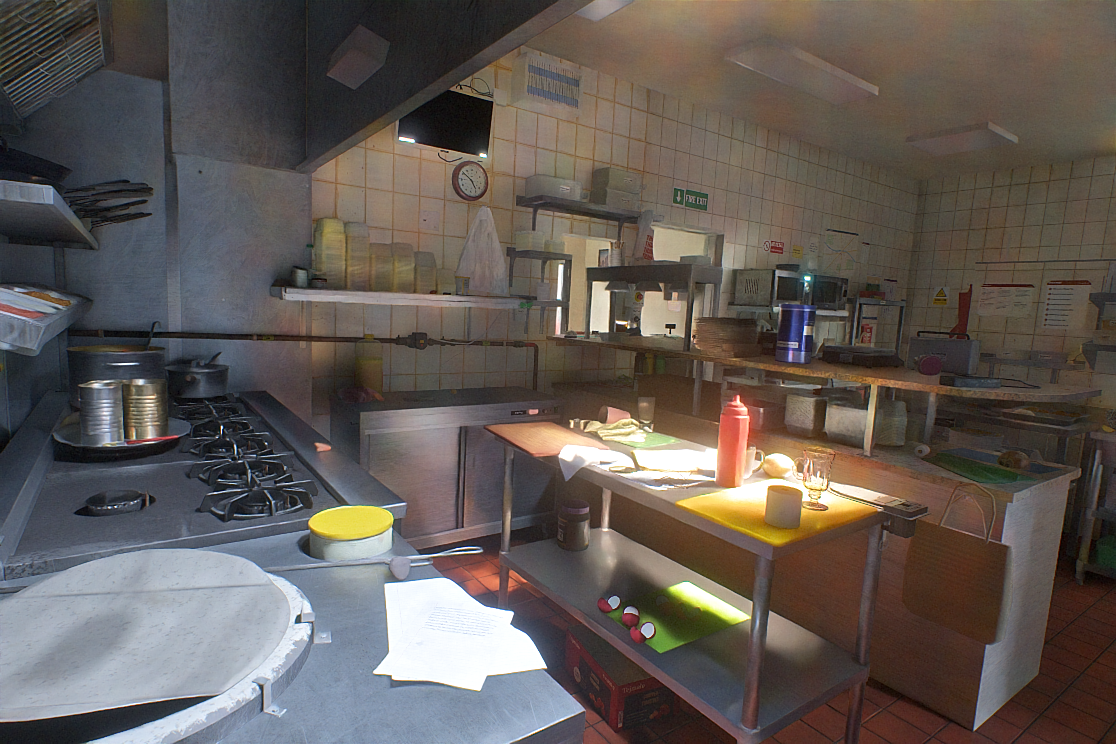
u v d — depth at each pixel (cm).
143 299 261.3
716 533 143.3
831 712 213.2
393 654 84.8
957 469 220.3
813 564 253.9
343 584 104.8
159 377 230.8
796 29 323.7
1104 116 431.7
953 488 207.7
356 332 326.8
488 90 352.6
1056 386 225.1
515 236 375.7
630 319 431.9
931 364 238.9
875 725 207.5
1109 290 330.0
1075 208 548.6
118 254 254.3
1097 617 293.6
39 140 235.4
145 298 261.7
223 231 284.8
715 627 185.8
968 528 206.1
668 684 161.0
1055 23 303.5
